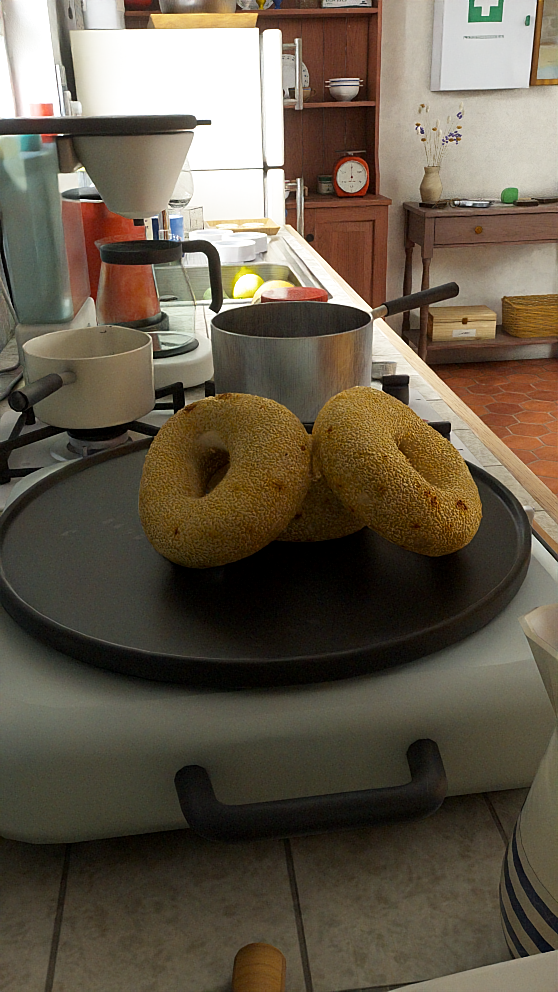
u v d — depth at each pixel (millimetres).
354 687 413
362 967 375
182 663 403
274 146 2554
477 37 3766
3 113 2265
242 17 2473
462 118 4041
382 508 464
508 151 4123
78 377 842
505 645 439
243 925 394
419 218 3943
